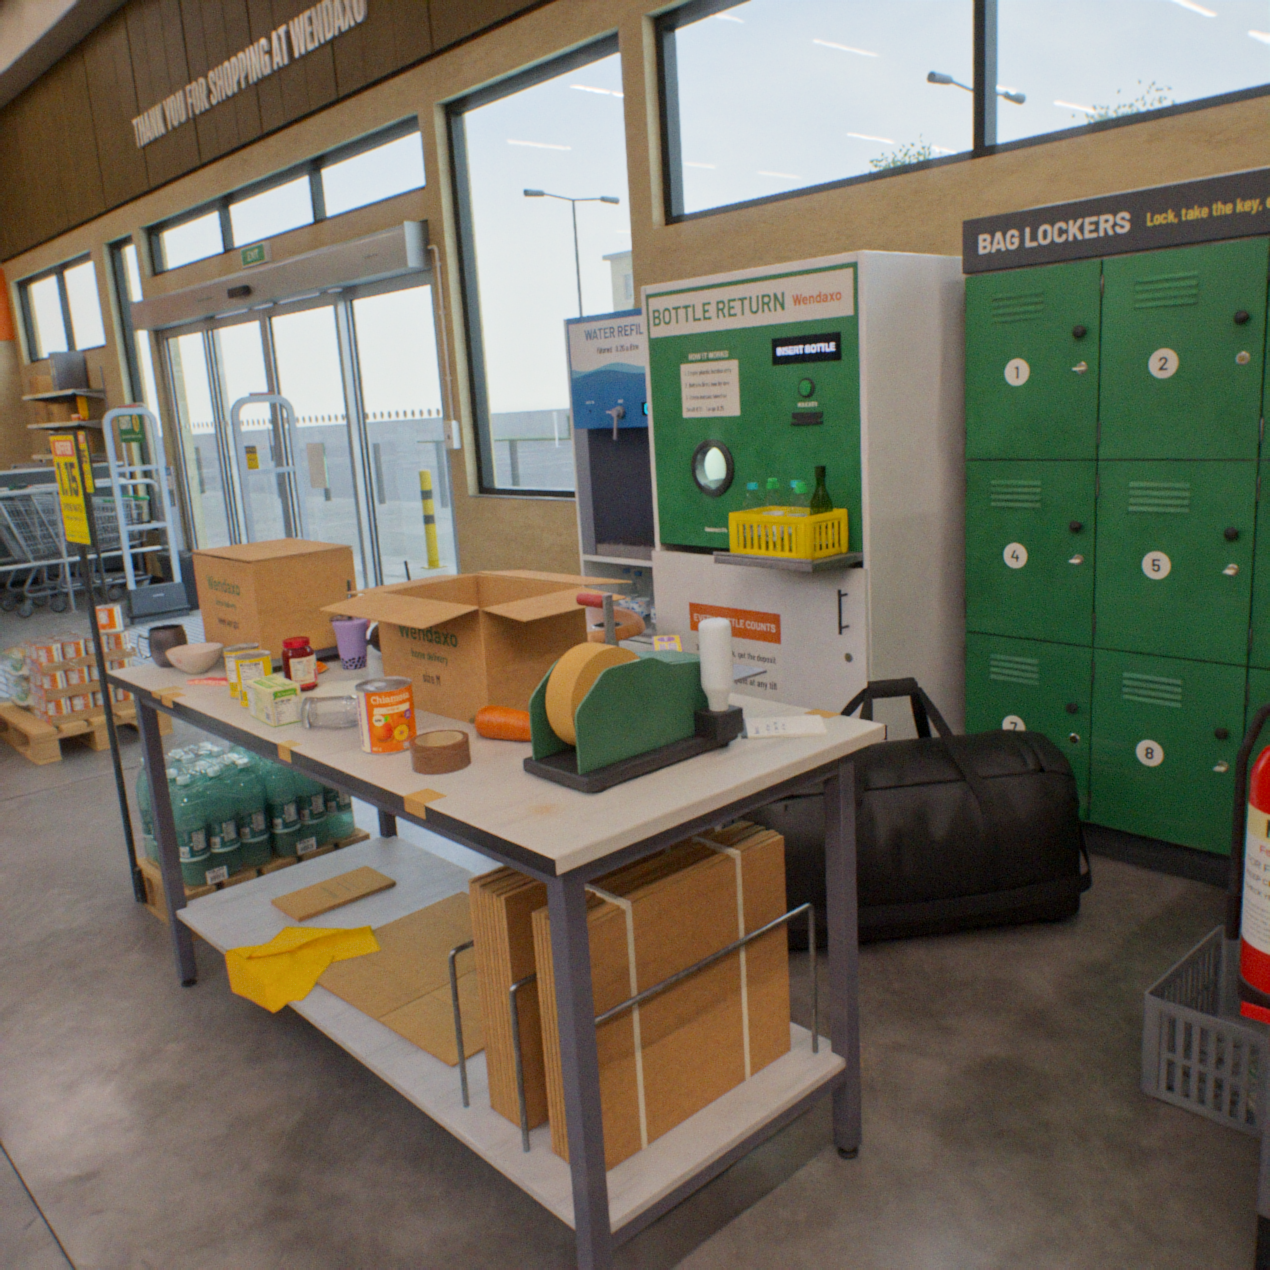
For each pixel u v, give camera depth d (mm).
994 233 3248
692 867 1931
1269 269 2741
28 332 11895
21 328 11891
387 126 6267
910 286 3368
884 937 2932
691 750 1855
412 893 2935
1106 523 3162
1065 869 2924
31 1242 2066
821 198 4195
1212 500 2943
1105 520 3163
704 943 1933
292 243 7208
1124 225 2978
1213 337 2868
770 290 3468
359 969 2537
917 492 3513
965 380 3401
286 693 2214
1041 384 3227
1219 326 2853
